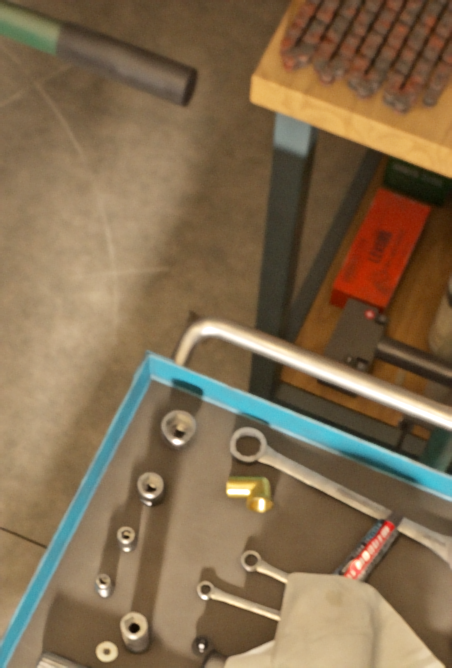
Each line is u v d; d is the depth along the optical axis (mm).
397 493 1124
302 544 1109
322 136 2194
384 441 1823
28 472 2005
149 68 1134
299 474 1120
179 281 2108
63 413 2036
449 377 1346
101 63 1145
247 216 2146
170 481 1127
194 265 2117
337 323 1779
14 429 2027
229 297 2100
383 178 1929
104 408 2039
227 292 2102
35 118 2203
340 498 1114
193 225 2140
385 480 1127
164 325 2084
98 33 1145
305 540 1110
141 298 2099
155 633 1085
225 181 2166
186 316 2089
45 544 1969
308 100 1151
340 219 1932
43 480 2001
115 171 2172
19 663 1076
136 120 2203
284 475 1129
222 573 1101
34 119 2203
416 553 1107
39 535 1974
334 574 1088
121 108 2210
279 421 1129
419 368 1351
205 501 1121
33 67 2235
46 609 1091
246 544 1109
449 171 1158
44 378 2054
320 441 1131
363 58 1140
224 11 2272
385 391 1107
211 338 2077
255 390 1837
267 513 1118
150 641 1083
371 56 1142
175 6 2275
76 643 1082
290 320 1880
